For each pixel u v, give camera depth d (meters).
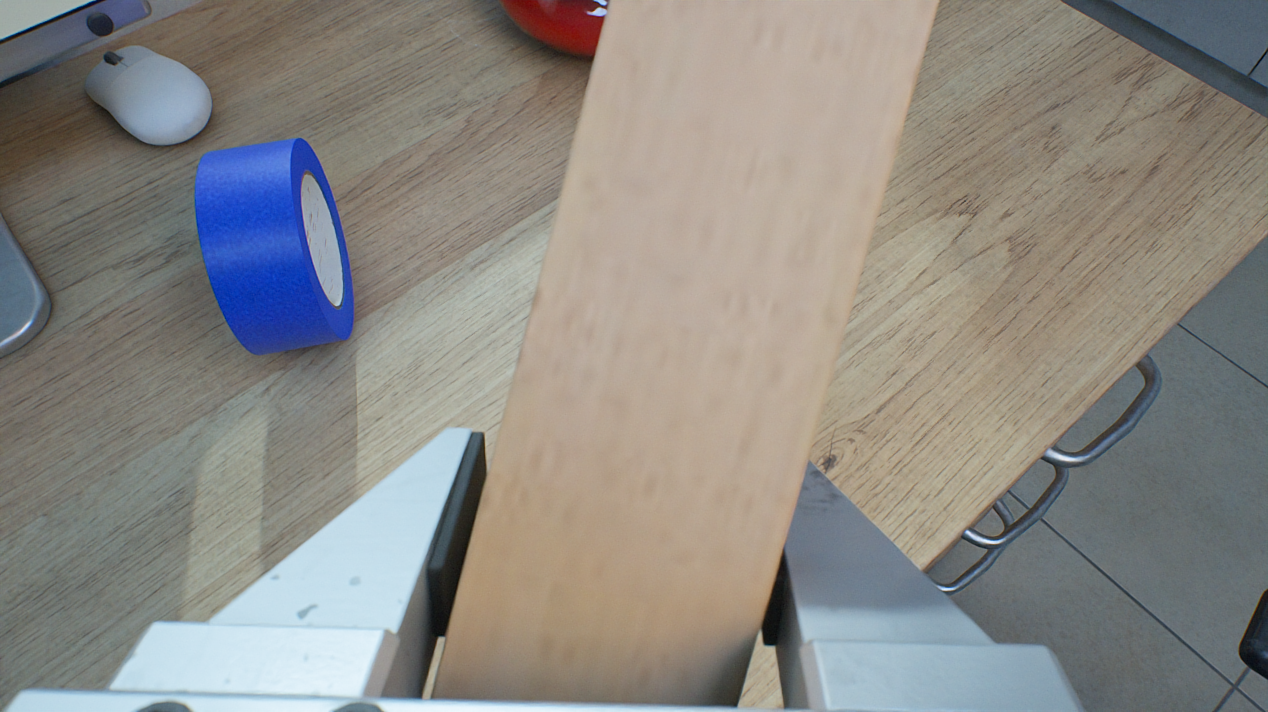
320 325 0.477
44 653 0.440
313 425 0.508
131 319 0.548
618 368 0.103
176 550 0.468
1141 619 1.169
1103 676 1.130
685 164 0.101
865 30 0.101
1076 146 0.627
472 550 0.104
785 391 0.105
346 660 0.092
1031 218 0.591
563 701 0.106
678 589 0.106
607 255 0.102
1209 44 1.535
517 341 0.539
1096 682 1.126
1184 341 1.405
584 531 0.105
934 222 0.589
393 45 0.688
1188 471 1.284
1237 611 1.174
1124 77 0.666
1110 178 0.610
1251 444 1.307
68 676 0.434
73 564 0.464
